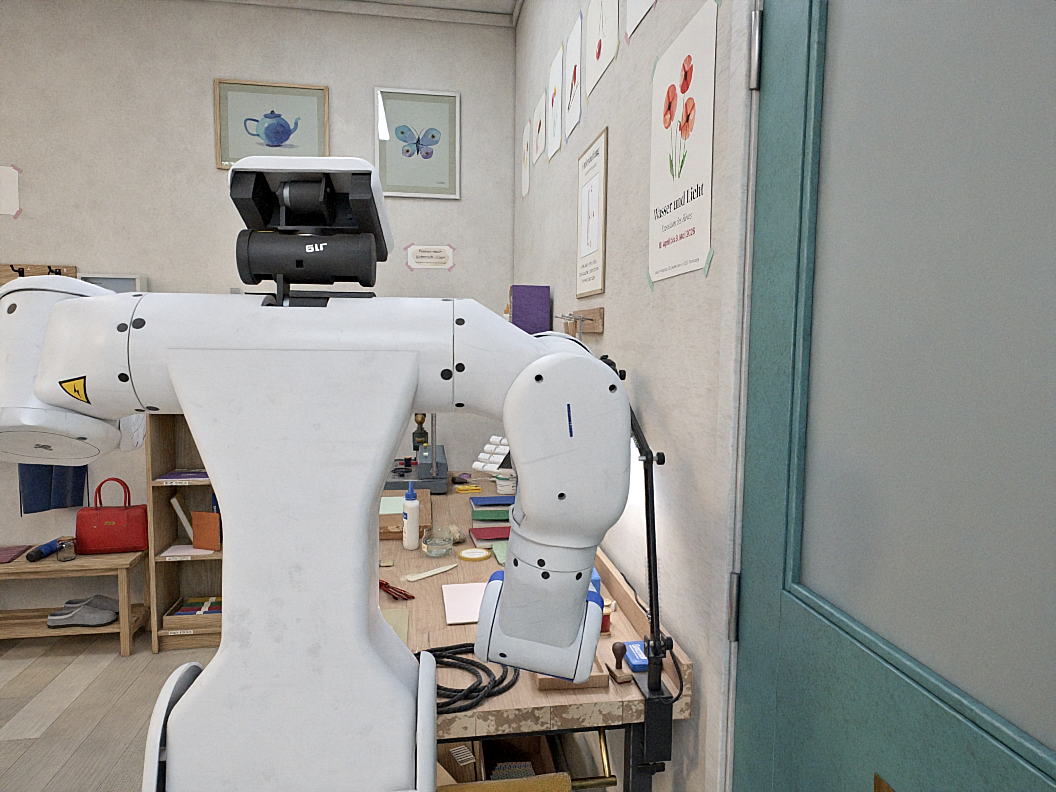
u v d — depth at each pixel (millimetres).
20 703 2662
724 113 1034
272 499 539
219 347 539
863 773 716
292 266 579
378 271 3390
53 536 3264
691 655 1166
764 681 924
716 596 1032
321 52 3259
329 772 539
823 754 788
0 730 2484
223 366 538
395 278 3406
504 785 1066
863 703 716
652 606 1123
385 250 646
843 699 750
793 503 858
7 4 3041
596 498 587
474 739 1117
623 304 1561
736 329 970
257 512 538
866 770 712
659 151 1312
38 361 557
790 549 865
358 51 3285
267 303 579
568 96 2145
